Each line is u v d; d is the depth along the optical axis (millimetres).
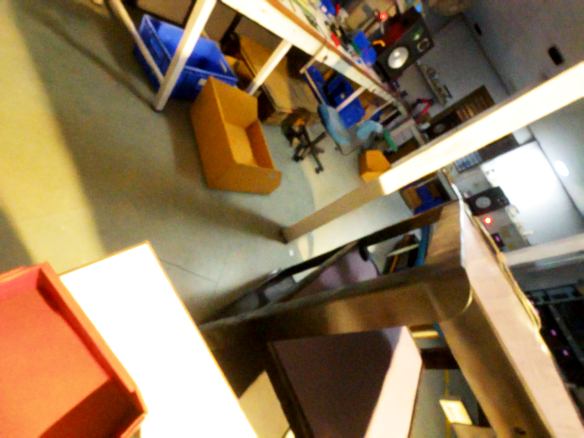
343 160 3197
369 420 593
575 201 4243
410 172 1092
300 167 2261
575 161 3389
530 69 3138
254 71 1979
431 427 1982
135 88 1304
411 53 2739
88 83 1126
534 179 4517
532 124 4132
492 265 608
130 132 1173
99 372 231
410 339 937
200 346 309
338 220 2359
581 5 1846
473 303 248
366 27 2568
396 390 727
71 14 1215
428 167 1047
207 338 621
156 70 1237
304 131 2461
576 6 1895
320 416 497
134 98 1272
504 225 4973
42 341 214
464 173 5030
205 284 1120
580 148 3059
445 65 4720
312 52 1578
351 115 3442
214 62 1679
